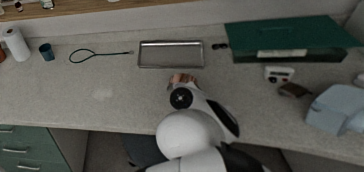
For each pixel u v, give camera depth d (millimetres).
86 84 1485
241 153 438
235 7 1337
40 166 1796
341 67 1173
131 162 1908
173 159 519
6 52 1928
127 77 1433
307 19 1238
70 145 1775
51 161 1733
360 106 953
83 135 2039
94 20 1609
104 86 1438
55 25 1716
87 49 1672
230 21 1393
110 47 1633
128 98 1340
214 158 445
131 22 1551
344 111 942
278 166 1749
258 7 1310
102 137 2207
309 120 1024
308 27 1208
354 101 957
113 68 1507
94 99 1397
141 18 1516
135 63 1485
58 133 1608
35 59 1772
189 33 1480
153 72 1405
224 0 1327
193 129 506
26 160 1827
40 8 1552
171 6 1420
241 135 1068
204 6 1374
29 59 1792
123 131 1252
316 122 1013
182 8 1412
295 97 1105
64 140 1687
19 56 1770
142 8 1472
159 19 1491
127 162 2006
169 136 520
